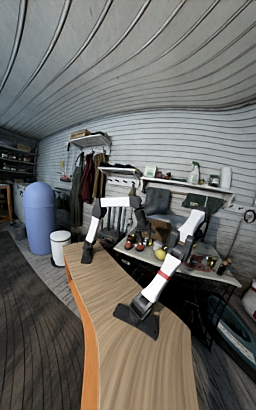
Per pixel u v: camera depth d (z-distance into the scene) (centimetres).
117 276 55.6
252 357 55.4
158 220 114.0
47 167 213.0
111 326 27.7
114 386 20.7
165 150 111.1
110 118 134.0
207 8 44.7
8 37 62.6
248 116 72.2
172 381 22.1
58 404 40.6
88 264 61.0
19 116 125.6
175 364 23.5
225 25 47.1
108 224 132.5
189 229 37.2
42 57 63.6
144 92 83.4
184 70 57.7
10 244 111.7
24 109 111.0
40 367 44.6
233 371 52.6
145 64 57.4
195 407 21.4
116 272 58.7
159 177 99.2
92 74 66.9
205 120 88.2
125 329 27.3
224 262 50.6
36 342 48.7
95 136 115.3
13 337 50.5
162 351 24.3
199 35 48.2
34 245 110.5
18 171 203.6
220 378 49.9
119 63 58.7
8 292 65.4
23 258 97.5
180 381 22.4
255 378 53.7
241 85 63.0
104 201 58.5
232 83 61.9
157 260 68.4
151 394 20.9
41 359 45.7
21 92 89.6
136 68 60.3
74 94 88.0
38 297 64.8
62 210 197.4
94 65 61.3
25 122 139.4
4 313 57.0
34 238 109.2
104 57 57.0
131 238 79.5
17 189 156.4
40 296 65.8
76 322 55.7
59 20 51.6
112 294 42.9
